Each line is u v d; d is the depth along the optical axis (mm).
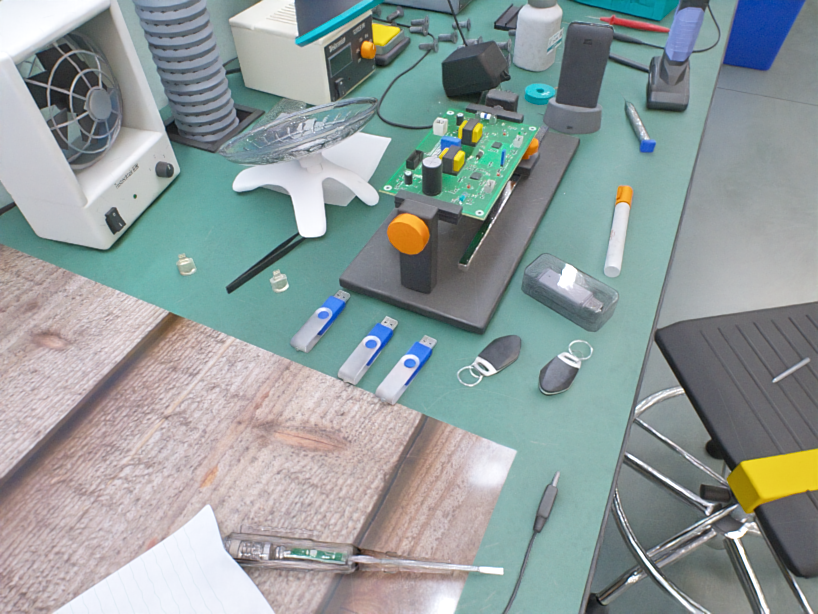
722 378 770
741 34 2391
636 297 546
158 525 405
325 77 753
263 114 790
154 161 640
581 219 626
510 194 619
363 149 725
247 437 451
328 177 686
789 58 2528
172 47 661
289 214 641
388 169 696
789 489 661
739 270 1642
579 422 456
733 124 2169
